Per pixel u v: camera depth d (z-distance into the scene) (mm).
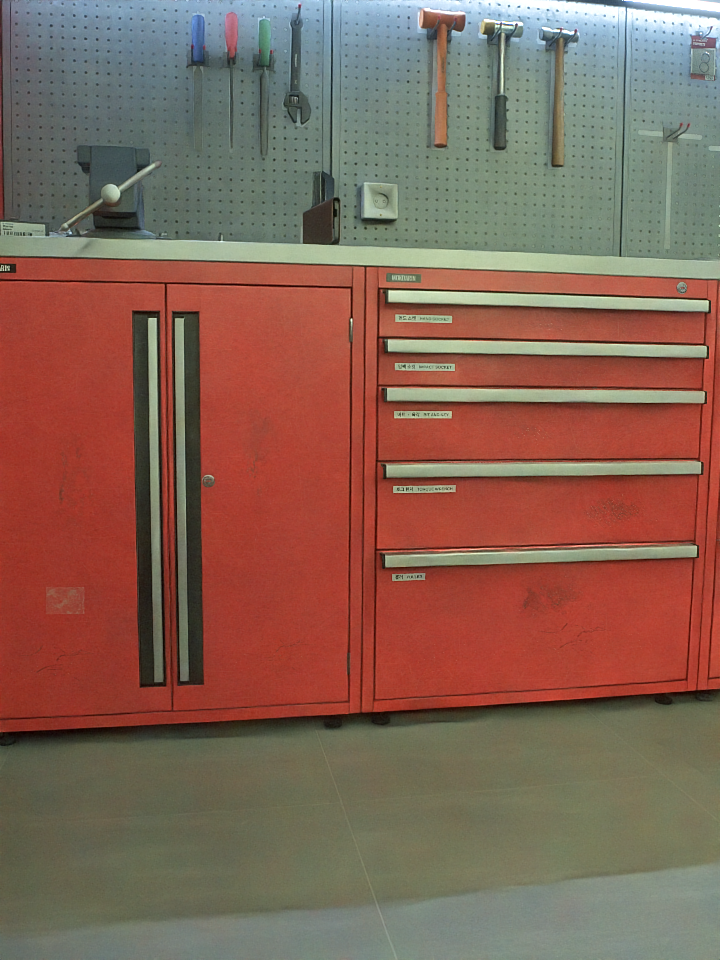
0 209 1978
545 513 1838
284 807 1489
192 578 1736
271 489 1728
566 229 2249
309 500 1744
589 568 1870
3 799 1497
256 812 1470
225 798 1519
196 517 1724
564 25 2189
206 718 1755
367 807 1493
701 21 2254
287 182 2110
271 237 2117
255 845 1364
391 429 1758
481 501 1809
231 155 2079
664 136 2268
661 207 2289
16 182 1999
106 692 1713
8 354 1611
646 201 2280
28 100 1983
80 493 1663
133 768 1630
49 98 1991
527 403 1804
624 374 1836
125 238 1627
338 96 2109
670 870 1295
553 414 1817
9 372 1615
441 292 1716
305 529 1749
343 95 2111
